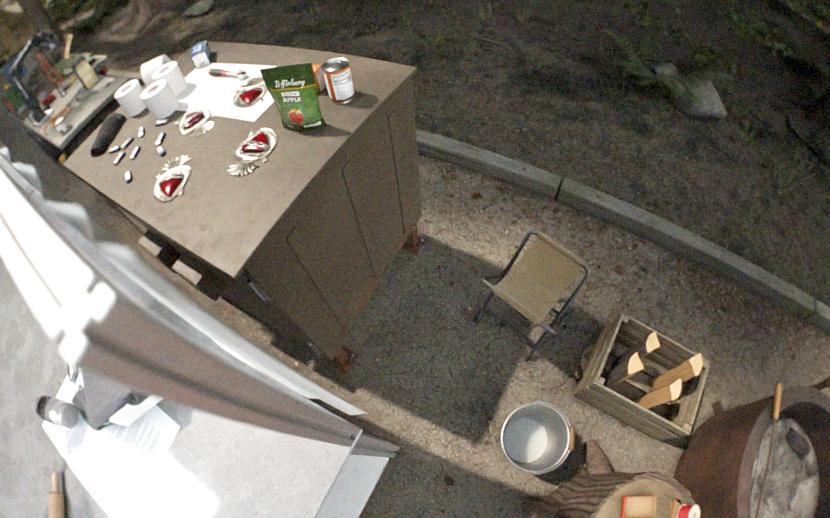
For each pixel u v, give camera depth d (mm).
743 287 1677
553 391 1483
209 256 719
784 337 1517
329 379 1533
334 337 1311
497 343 1595
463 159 2030
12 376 652
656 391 1244
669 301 1658
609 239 1839
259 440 623
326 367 1558
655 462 1303
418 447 1394
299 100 807
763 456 1050
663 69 2265
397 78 997
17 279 135
